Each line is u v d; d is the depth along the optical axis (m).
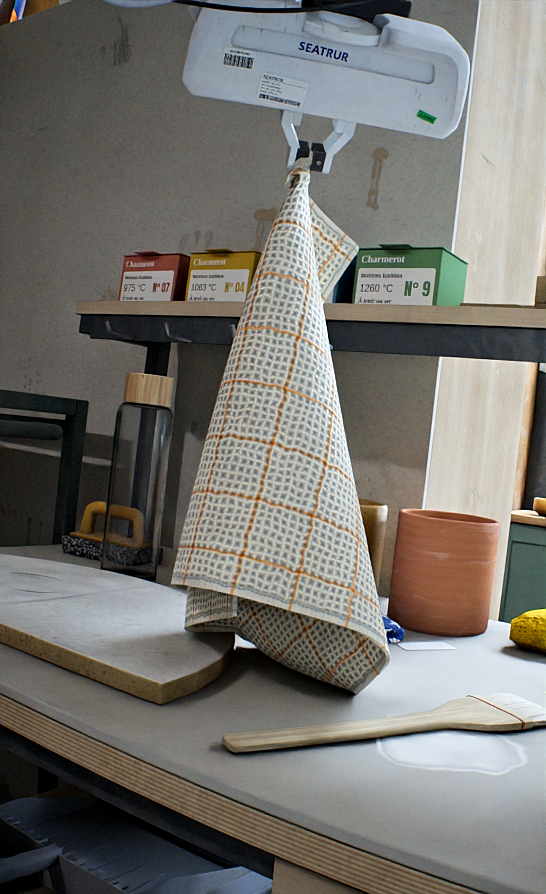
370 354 1.063
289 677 0.613
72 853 0.841
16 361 1.408
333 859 0.376
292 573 0.517
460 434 1.096
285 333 0.561
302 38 0.520
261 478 0.532
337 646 0.585
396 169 1.068
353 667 0.574
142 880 0.813
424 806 0.410
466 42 1.034
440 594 0.816
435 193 1.038
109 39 1.373
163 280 1.032
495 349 0.771
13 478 1.387
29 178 1.440
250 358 0.555
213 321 0.934
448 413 1.055
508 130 1.157
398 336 0.820
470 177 1.052
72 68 1.415
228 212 1.197
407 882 0.357
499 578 1.288
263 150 1.176
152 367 1.152
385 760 0.469
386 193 1.072
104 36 1.381
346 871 0.372
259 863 0.429
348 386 1.075
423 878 0.353
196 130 1.245
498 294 1.173
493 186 1.123
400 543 0.848
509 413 1.257
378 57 0.538
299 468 0.540
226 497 0.528
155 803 0.467
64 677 0.533
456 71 0.546
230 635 0.656
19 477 1.379
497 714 0.553
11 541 1.379
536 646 0.773
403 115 0.567
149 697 0.512
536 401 3.058
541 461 3.031
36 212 1.419
